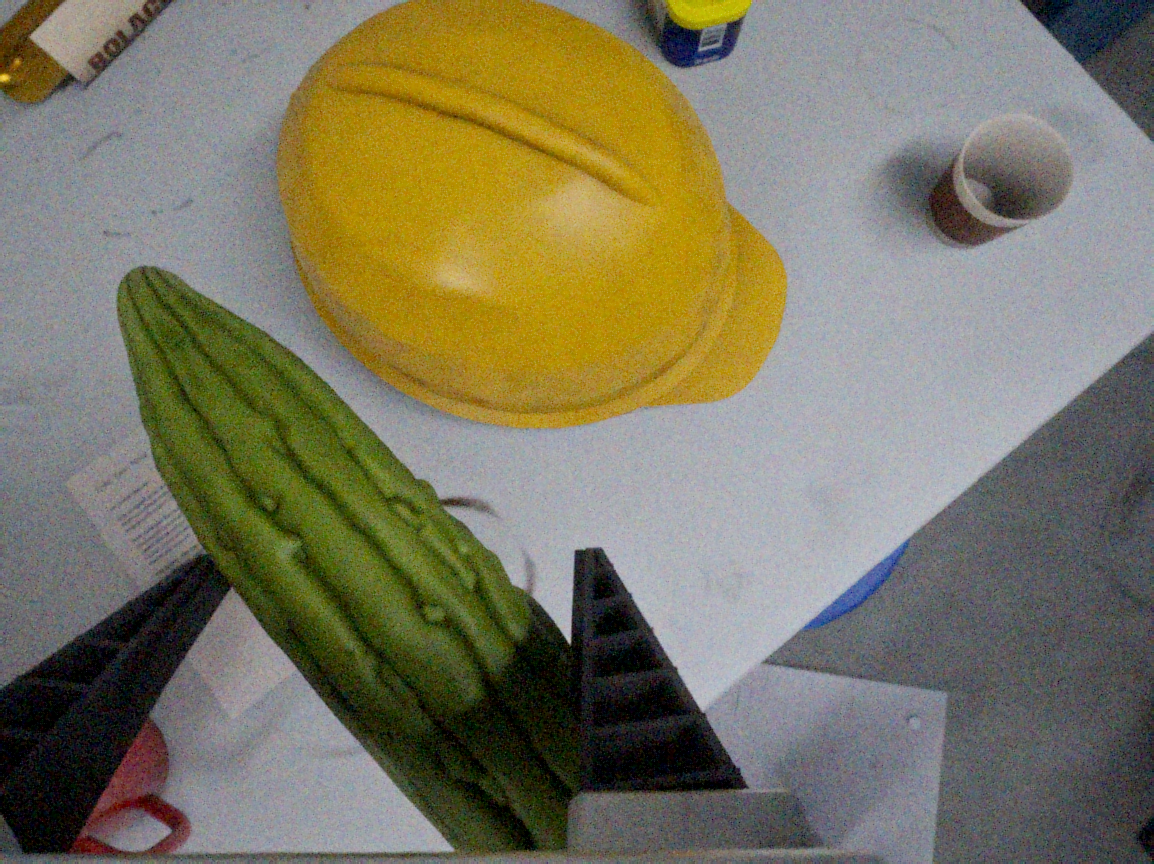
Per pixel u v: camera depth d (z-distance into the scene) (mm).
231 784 443
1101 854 1135
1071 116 500
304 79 381
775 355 478
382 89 329
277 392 122
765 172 493
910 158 495
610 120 336
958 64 504
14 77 457
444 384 408
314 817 440
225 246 485
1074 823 1141
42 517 462
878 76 503
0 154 492
